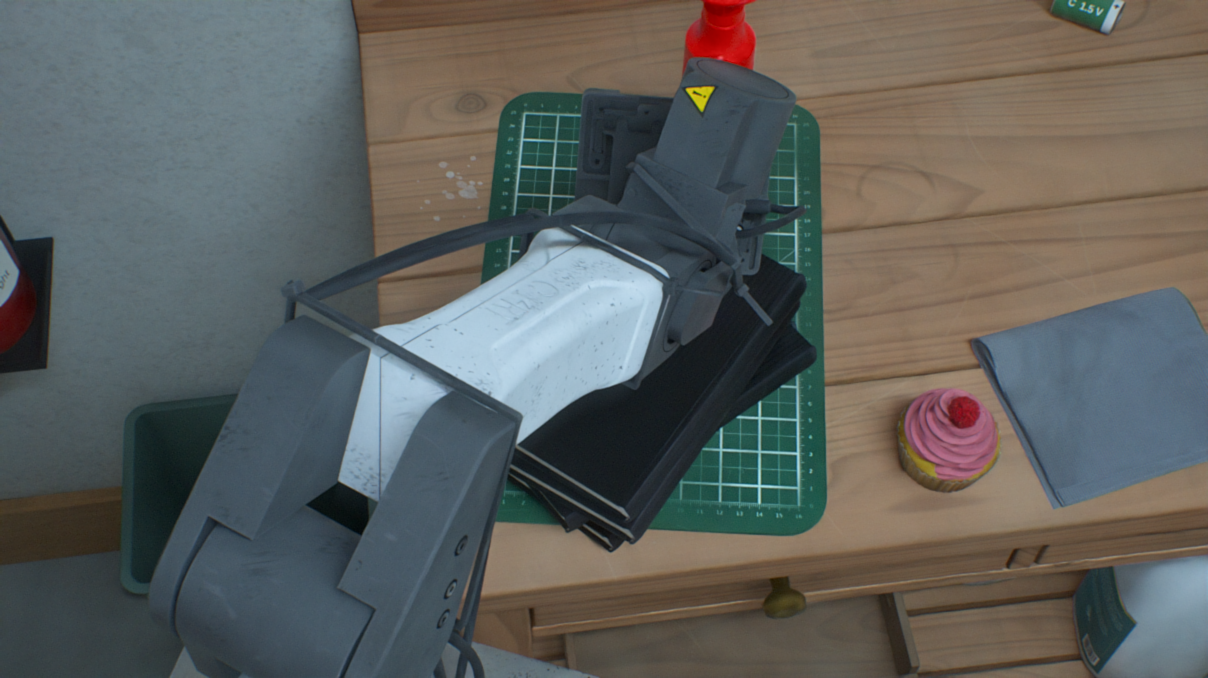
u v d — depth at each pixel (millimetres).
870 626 1701
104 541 1901
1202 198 1135
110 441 1735
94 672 1852
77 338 1556
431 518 521
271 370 539
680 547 994
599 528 978
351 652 526
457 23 1219
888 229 1122
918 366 1063
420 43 1214
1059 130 1168
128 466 1609
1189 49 1208
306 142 1348
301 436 535
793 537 998
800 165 1148
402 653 537
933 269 1104
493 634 1086
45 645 1870
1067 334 1059
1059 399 1043
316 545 545
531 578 984
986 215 1132
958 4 1233
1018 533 1004
